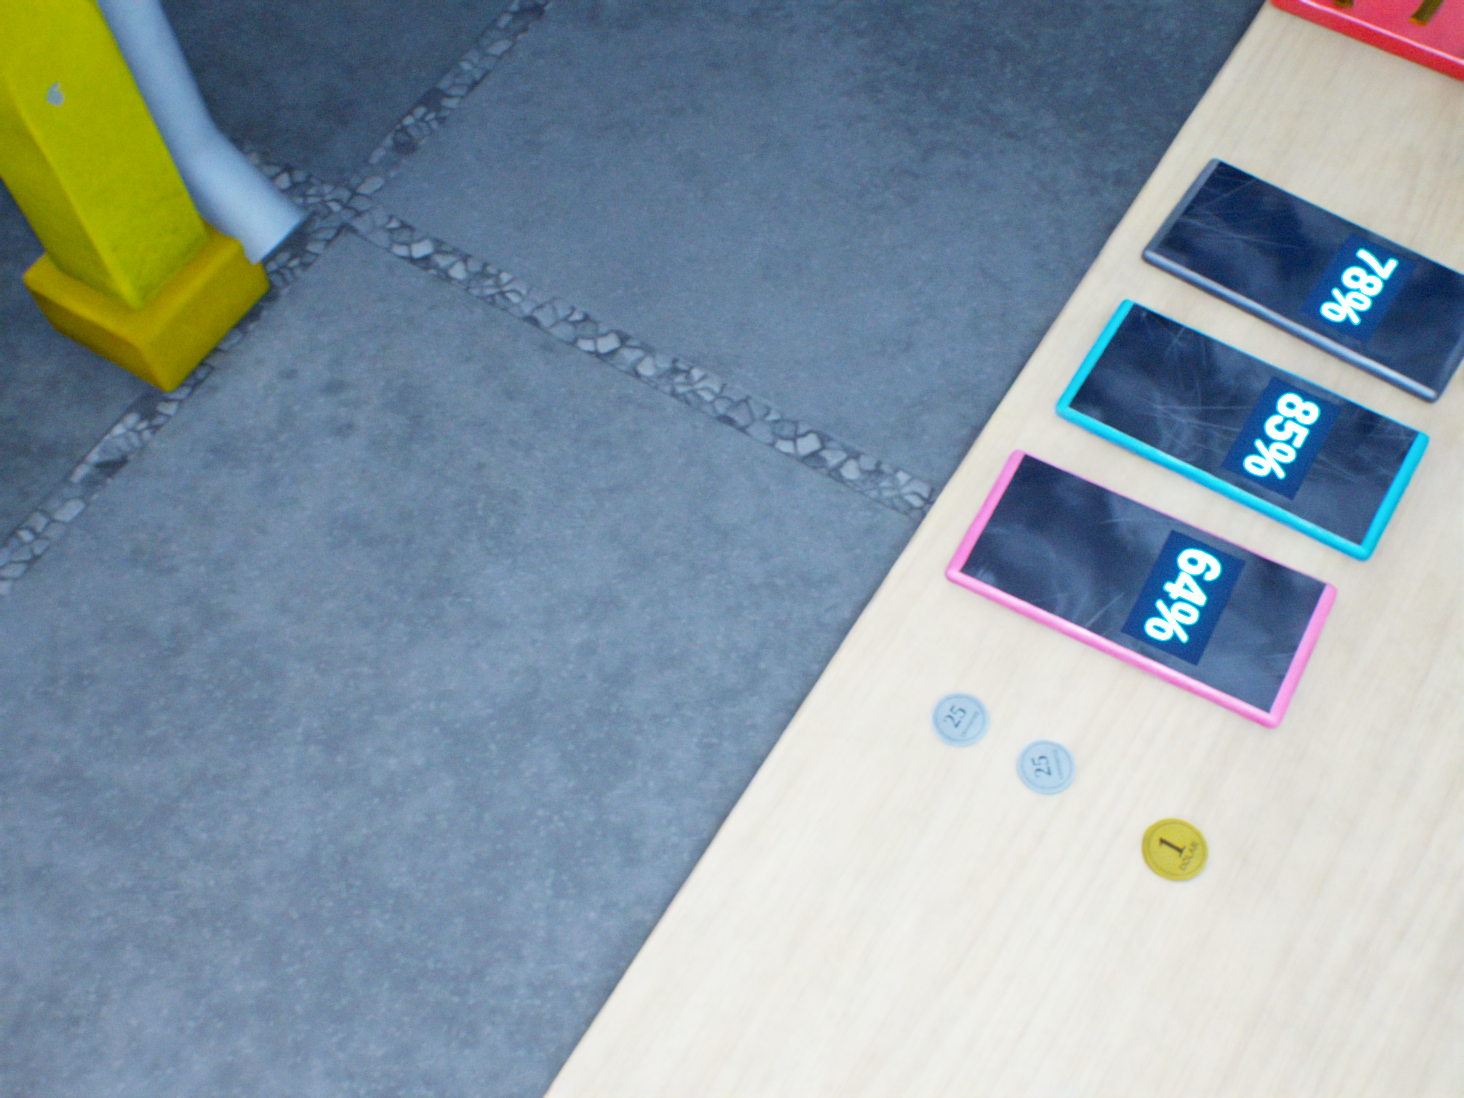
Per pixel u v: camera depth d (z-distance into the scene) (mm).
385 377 1857
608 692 1672
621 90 2050
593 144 2010
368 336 1884
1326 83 857
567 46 2086
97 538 1768
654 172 1987
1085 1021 637
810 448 1804
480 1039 1513
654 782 1626
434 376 1856
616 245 1937
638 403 1833
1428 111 847
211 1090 1498
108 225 1680
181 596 1733
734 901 663
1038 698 701
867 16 2099
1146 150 1987
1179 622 705
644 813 1611
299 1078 1501
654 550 1747
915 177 1975
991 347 1858
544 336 1879
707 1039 637
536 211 1963
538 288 1913
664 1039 638
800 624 1703
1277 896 659
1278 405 755
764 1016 641
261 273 1883
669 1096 628
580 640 1700
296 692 1679
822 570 1731
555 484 1787
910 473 1784
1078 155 1985
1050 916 657
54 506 1791
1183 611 707
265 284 1899
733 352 1863
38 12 1479
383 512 1776
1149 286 800
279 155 2013
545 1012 1524
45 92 1529
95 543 1765
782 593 1720
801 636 1696
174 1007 1533
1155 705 698
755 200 1964
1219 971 645
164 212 1742
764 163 1990
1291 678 693
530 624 1709
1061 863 667
